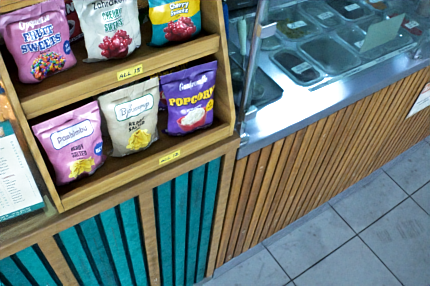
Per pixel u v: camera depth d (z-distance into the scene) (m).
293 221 1.680
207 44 0.778
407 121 1.652
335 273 1.685
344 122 1.240
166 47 0.788
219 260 1.477
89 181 0.804
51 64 0.688
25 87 0.687
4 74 0.590
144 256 1.126
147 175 0.840
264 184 1.210
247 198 1.215
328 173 1.510
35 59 0.662
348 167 1.600
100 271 1.001
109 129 0.775
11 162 0.670
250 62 0.804
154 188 0.906
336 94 1.129
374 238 1.808
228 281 1.629
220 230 1.273
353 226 1.841
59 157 0.727
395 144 1.797
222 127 0.889
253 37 0.760
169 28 0.763
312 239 1.782
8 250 0.723
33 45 0.641
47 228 0.746
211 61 0.853
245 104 0.892
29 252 0.771
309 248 1.753
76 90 0.673
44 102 0.650
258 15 0.721
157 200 0.924
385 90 1.256
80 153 0.743
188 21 0.767
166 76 0.783
